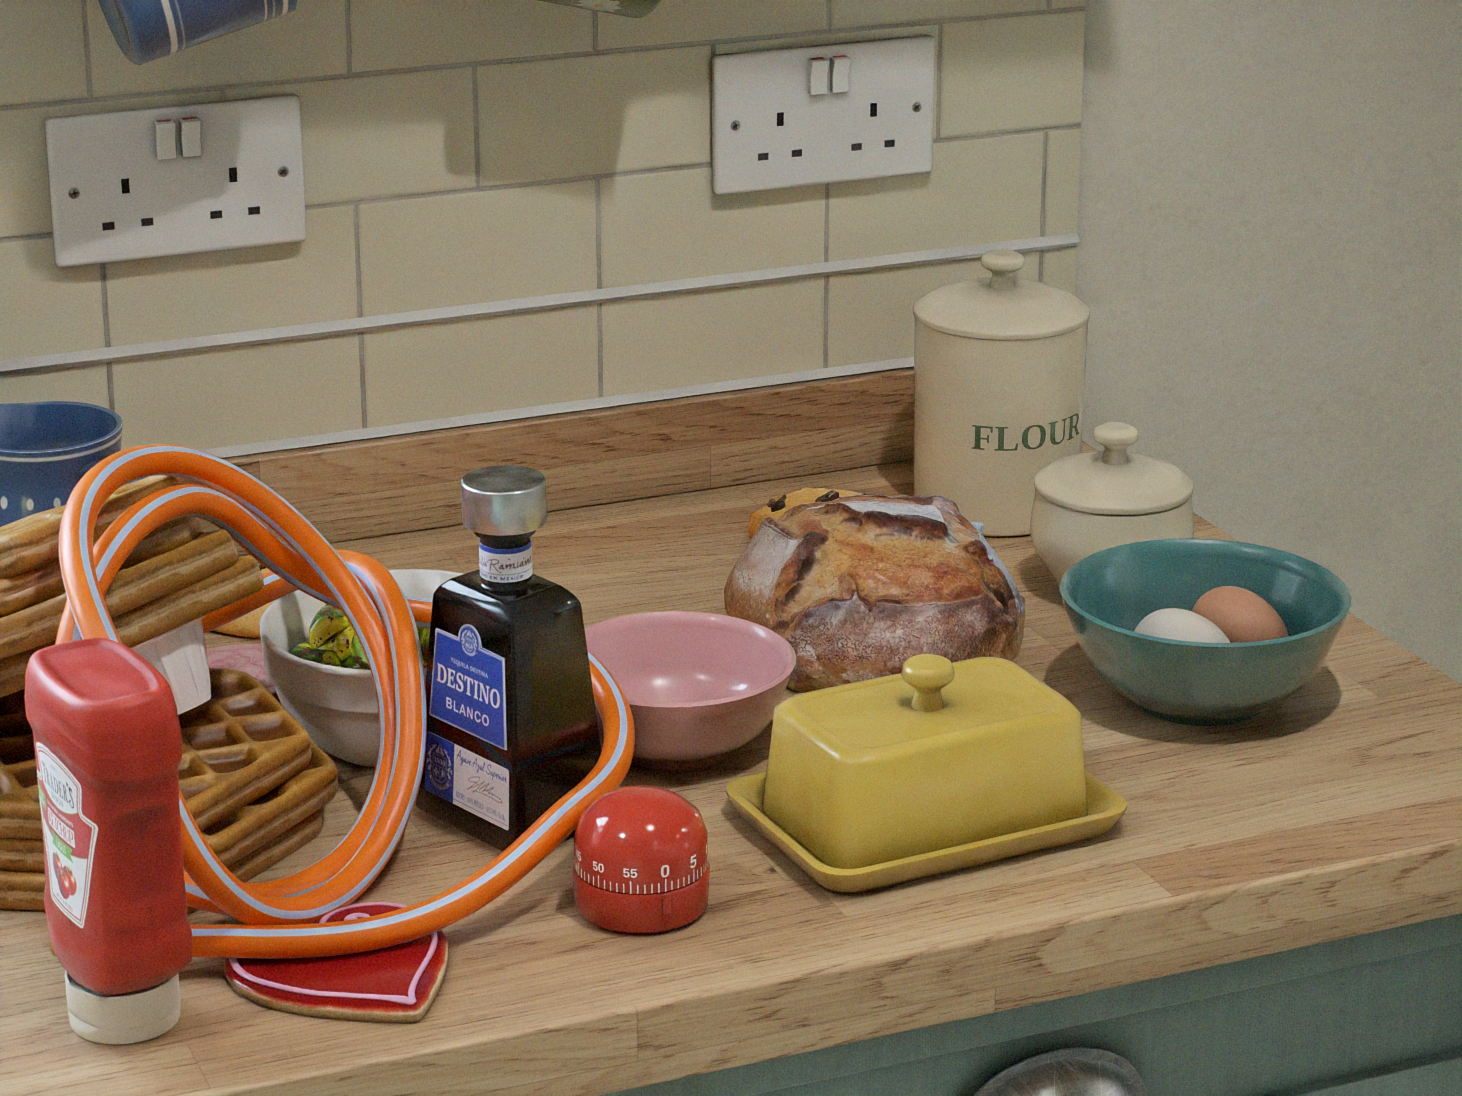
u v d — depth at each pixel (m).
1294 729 1.734
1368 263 2.233
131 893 1.389
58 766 1.387
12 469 1.786
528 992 1.471
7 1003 1.462
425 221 1.954
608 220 1.999
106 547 1.511
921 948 1.509
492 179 1.961
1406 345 2.268
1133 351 2.184
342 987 1.461
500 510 1.552
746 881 1.572
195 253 1.906
